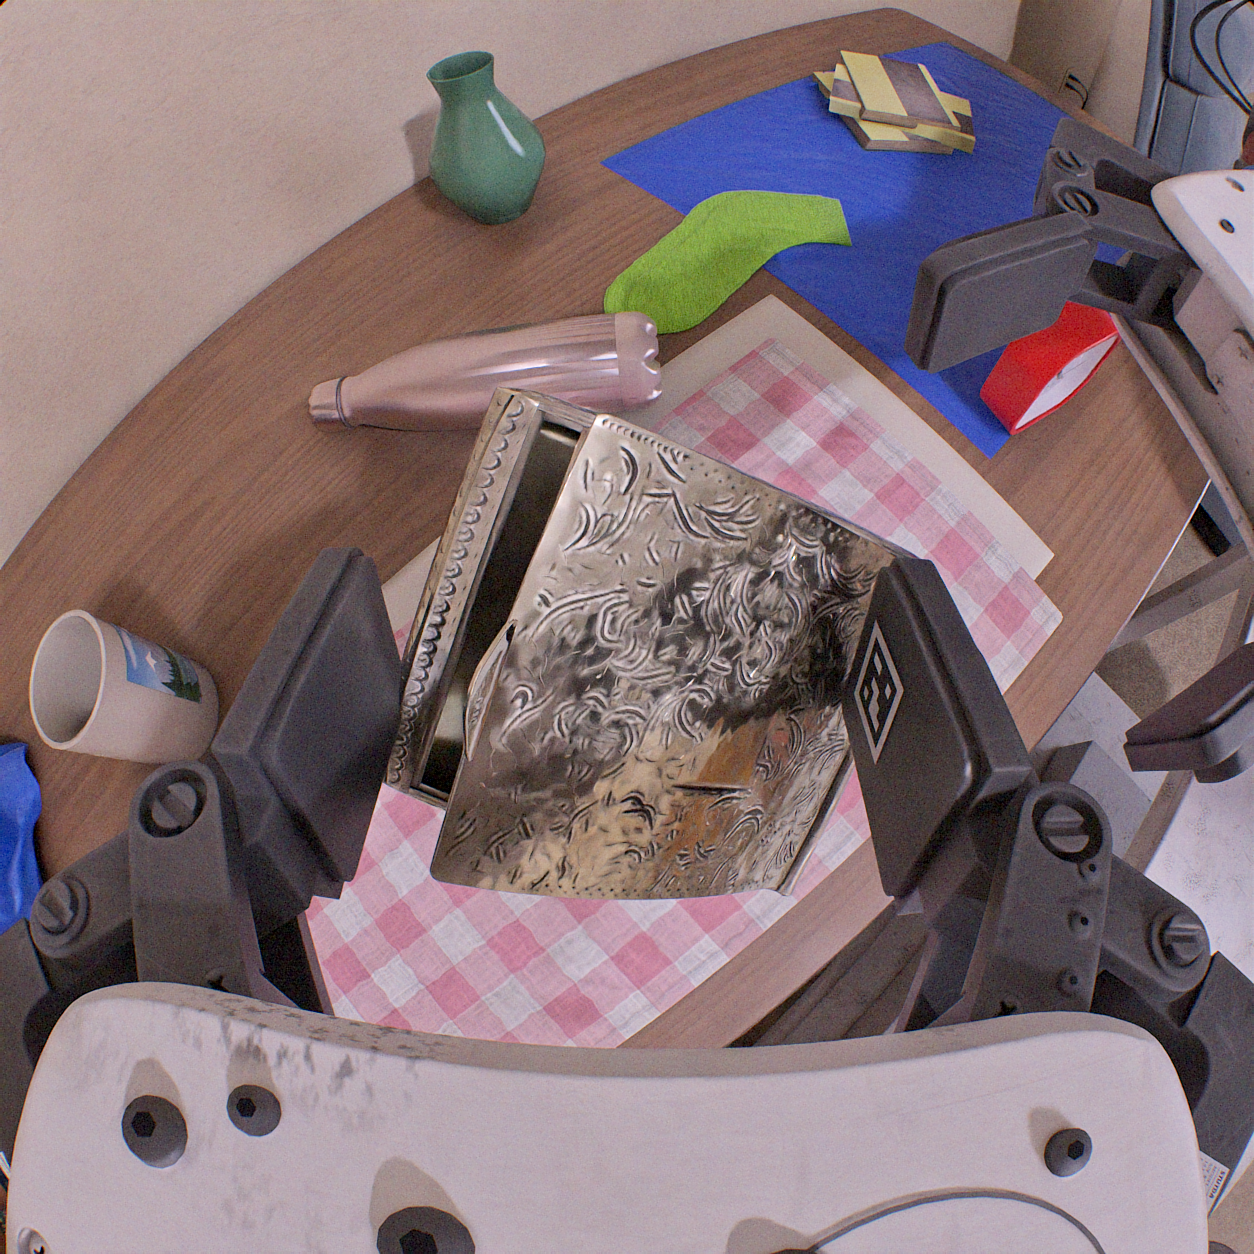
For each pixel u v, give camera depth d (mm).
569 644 82
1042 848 56
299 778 70
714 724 95
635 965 377
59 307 396
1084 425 449
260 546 471
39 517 512
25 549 504
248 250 520
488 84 400
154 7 233
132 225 398
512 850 87
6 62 163
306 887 73
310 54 382
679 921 382
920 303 103
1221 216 75
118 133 313
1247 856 365
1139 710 1079
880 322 482
